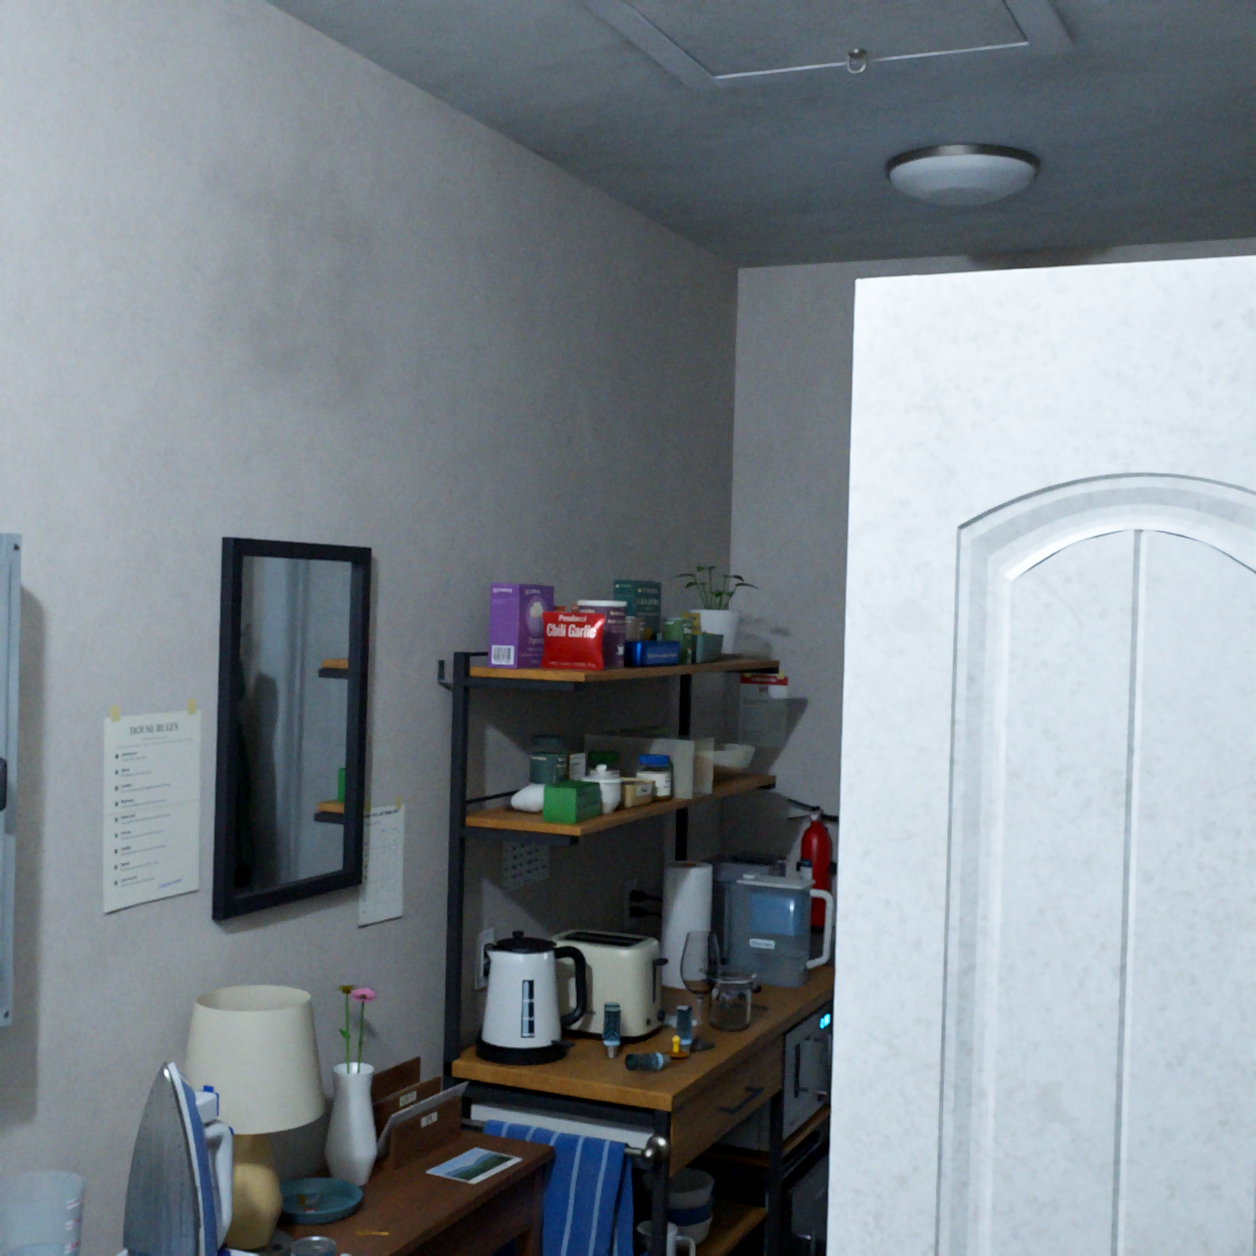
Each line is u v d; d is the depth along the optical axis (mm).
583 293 3785
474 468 3349
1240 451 1038
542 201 3585
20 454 2221
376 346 3006
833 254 4478
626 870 4113
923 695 1123
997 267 4407
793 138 3378
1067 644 1089
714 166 3610
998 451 1102
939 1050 1120
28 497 2237
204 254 2556
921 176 3463
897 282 1130
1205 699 1053
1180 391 1053
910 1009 1128
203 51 2539
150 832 2483
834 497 4590
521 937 3322
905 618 1128
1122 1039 1077
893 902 1133
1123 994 1077
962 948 1118
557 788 3195
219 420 2603
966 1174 1120
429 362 3176
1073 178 3629
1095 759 1082
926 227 4132
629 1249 3055
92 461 2347
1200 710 1054
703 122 3282
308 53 2787
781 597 4654
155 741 2487
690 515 4427
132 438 2421
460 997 3243
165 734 2507
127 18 2383
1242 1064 1045
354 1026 3011
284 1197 2736
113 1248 2439
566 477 3735
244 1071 2412
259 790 2712
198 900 2593
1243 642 1043
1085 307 1078
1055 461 1086
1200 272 1048
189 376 2533
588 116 3263
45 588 2271
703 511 4513
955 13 2615
